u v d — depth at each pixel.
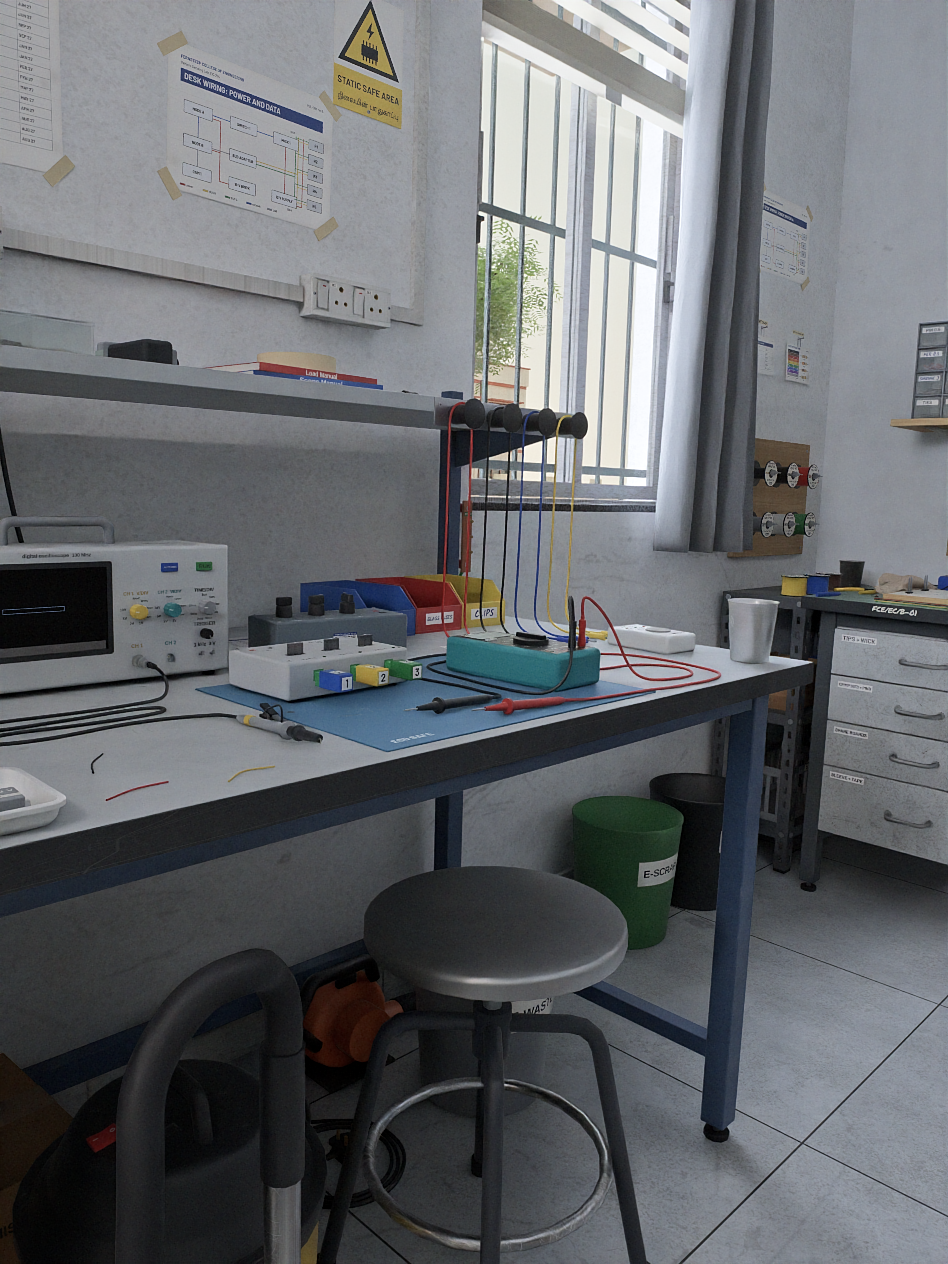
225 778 0.741
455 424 1.395
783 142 2.598
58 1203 0.864
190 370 1.093
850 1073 1.652
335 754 0.817
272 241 1.523
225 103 1.434
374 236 1.663
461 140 1.777
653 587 2.402
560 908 1.138
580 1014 1.827
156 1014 0.665
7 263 1.247
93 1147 0.872
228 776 0.746
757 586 2.782
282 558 1.610
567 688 1.103
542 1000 1.507
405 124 1.681
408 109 1.681
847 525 2.954
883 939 2.173
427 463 1.815
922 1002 1.896
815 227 2.780
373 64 1.614
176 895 1.542
